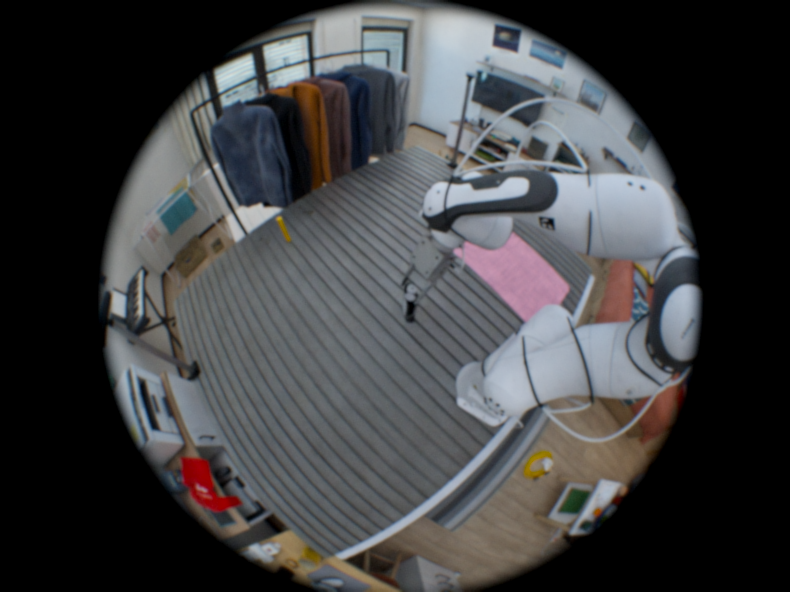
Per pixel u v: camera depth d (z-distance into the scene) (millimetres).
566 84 1188
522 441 1332
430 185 1127
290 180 1043
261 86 1351
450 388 690
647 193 111
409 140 3072
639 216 129
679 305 77
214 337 720
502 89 1839
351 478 549
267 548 394
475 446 604
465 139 2593
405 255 909
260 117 653
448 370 717
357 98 906
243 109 598
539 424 1384
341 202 1046
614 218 160
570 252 983
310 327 765
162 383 709
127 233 1044
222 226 2198
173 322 1584
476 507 1104
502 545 880
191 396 883
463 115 916
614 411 1299
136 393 432
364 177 1160
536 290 861
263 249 912
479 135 2443
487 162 2660
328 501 502
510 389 329
